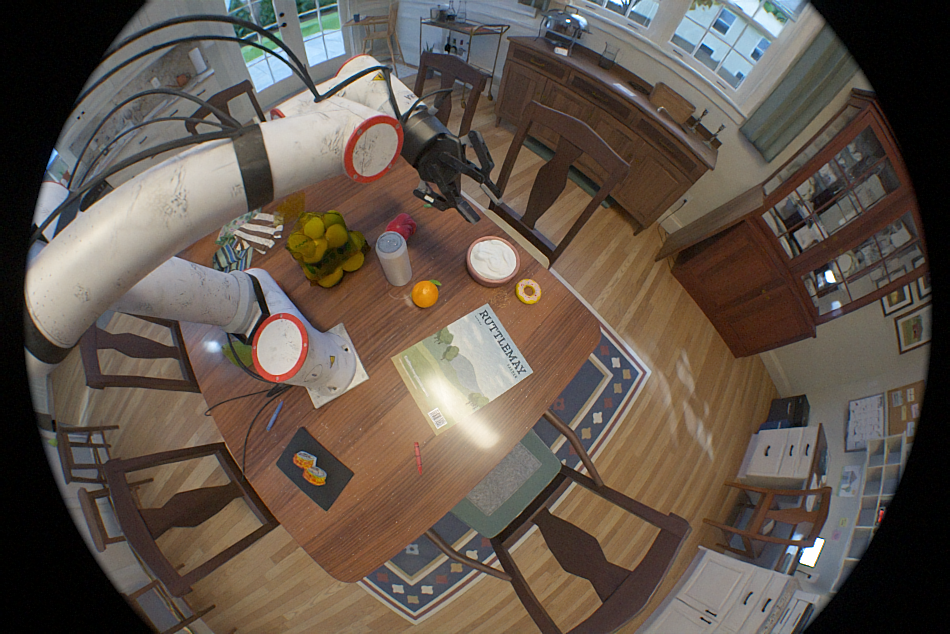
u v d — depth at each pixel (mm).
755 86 638
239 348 464
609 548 1073
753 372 1646
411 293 600
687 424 1398
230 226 602
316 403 512
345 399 535
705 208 1553
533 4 1146
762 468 1064
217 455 596
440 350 599
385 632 734
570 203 1865
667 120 1094
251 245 601
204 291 251
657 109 1098
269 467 443
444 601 879
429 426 544
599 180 1736
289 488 437
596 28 1114
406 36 2182
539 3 1128
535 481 784
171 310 200
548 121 713
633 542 1090
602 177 1699
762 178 1006
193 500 369
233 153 120
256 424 471
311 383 414
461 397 570
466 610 870
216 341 512
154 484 682
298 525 407
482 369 598
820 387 1120
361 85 243
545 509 715
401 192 744
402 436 528
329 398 521
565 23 1001
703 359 1590
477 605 890
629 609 250
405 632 755
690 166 1128
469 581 946
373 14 1817
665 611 766
